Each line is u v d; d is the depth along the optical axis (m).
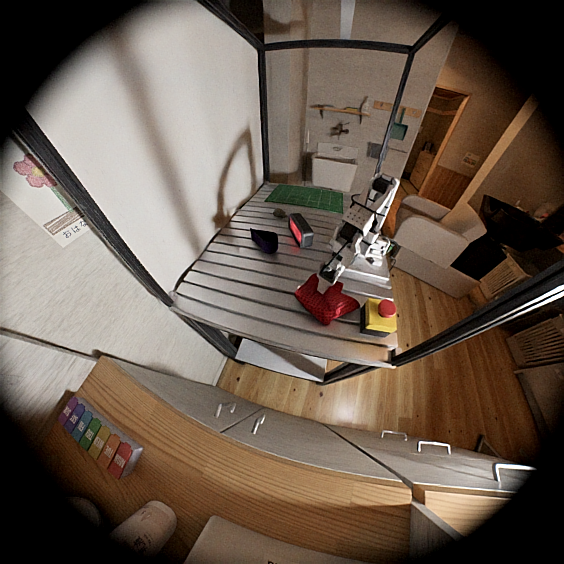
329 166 1.391
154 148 0.245
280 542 0.106
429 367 0.953
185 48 0.197
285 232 0.578
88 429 0.147
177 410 0.219
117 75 0.136
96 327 0.257
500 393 0.747
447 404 0.774
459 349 1.007
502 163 0.944
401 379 0.927
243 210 0.685
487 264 0.982
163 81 0.198
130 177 0.229
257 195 0.775
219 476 0.154
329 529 0.115
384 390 0.895
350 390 0.916
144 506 0.110
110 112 0.154
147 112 0.200
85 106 0.125
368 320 0.322
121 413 0.187
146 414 0.194
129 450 0.143
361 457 0.250
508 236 0.743
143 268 0.287
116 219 0.224
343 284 0.430
